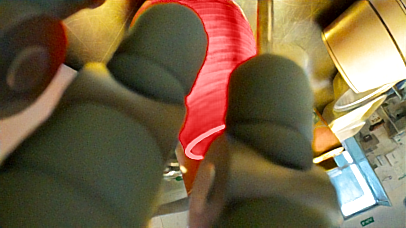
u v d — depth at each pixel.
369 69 0.179
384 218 3.828
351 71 0.190
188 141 0.110
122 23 0.156
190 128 0.108
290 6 0.191
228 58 0.110
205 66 0.107
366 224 3.978
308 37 0.241
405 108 4.139
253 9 0.182
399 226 3.590
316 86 0.373
